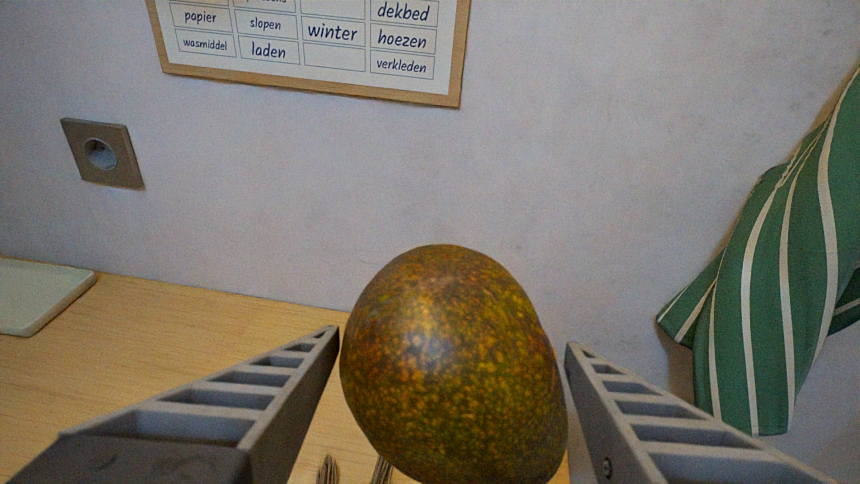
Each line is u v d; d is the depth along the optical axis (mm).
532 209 517
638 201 492
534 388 132
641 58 417
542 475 149
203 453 85
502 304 135
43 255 691
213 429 99
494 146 484
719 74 413
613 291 559
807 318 394
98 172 575
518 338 132
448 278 138
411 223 553
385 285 139
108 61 503
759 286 412
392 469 455
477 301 133
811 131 427
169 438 100
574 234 526
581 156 475
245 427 98
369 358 129
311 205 563
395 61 447
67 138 555
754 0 380
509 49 431
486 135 479
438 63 442
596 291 563
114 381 526
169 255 648
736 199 473
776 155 443
